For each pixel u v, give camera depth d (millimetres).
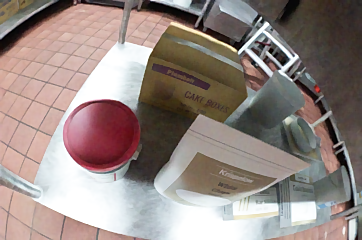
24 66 745
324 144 1639
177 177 326
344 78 111
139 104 627
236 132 215
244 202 487
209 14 1604
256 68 1824
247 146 234
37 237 374
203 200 368
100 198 406
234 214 453
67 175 399
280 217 559
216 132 224
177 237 417
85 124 320
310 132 947
